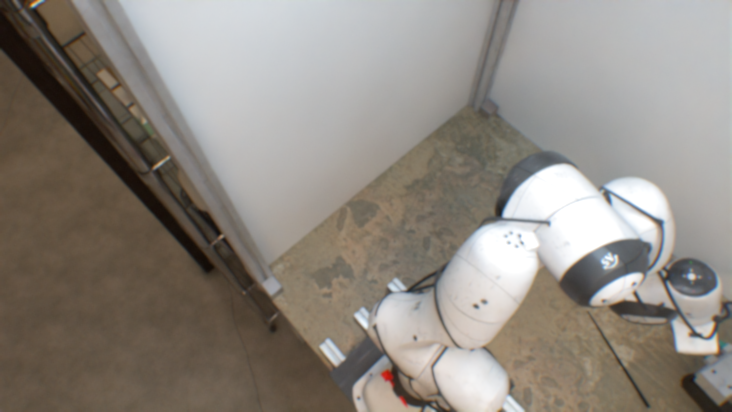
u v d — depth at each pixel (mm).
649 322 958
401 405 1075
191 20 652
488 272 664
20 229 2262
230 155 906
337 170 1246
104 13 531
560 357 1230
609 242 617
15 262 2197
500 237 673
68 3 517
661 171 1182
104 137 1271
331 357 1222
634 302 931
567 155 1401
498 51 1330
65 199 2316
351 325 1282
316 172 1178
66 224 2263
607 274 604
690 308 891
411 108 1293
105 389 1962
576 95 1238
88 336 2051
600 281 608
